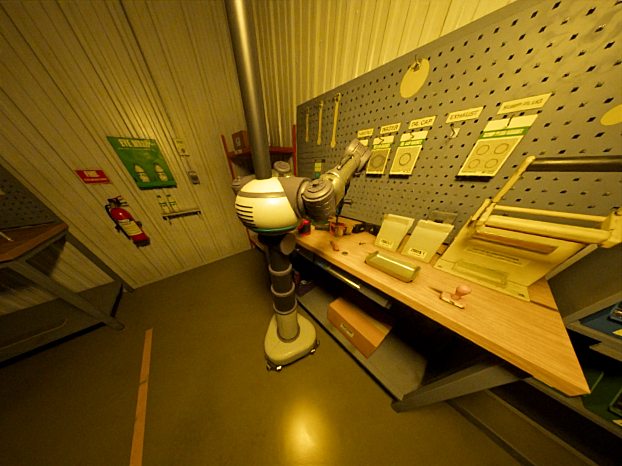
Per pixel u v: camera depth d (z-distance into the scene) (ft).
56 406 2.956
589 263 1.550
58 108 3.362
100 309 4.225
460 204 2.279
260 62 4.214
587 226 1.541
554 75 1.386
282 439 2.551
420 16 1.909
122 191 4.525
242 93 0.991
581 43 1.261
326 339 4.012
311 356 3.659
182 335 4.175
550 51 1.360
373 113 2.560
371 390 3.087
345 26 2.470
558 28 1.303
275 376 3.321
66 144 3.627
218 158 5.670
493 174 1.782
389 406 2.878
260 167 1.245
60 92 3.306
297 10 2.985
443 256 2.098
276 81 4.033
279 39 3.507
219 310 4.889
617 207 1.410
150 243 5.540
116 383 3.259
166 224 5.581
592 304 1.291
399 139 2.429
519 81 1.518
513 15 1.420
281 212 1.256
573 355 1.071
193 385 3.207
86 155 3.868
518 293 1.554
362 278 1.971
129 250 5.259
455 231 2.343
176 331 4.281
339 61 2.776
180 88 4.306
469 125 1.855
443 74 1.855
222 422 2.733
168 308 4.994
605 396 1.512
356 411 2.827
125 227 4.598
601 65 1.238
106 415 2.836
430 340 3.319
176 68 4.139
